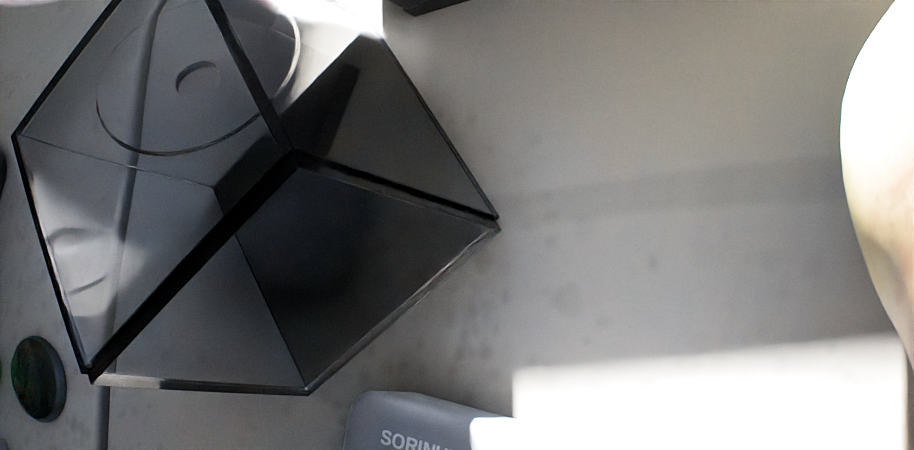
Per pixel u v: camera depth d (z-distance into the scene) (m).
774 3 0.205
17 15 0.395
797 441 0.187
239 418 0.276
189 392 0.289
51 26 0.375
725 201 0.205
